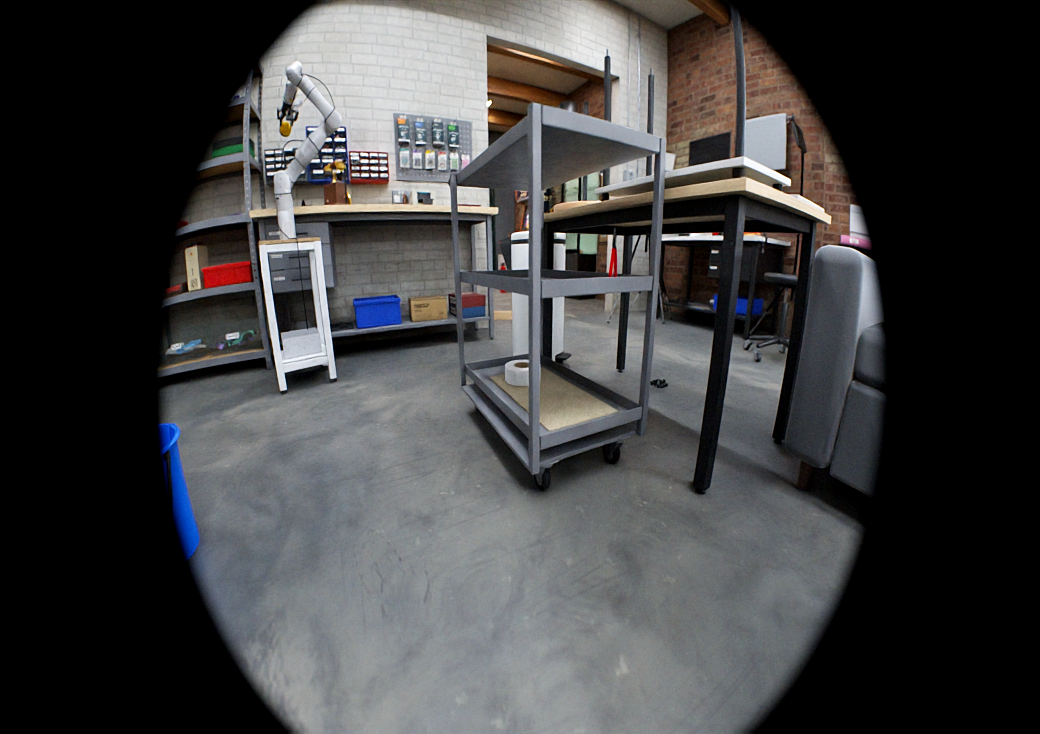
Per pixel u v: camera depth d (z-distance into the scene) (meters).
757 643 0.555
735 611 0.625
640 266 4.220
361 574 0.733
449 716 0.484
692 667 0.537
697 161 3.480
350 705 0.483
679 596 0.673
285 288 2.097
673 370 2.073
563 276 1.376
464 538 0.844
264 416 1.499
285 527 0.851
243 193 2.202
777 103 2.691
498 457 1.190
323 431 1.371
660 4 3.164
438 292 3.102
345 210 2.120
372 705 0.488
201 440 1.260
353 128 2.475
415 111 2.661
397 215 2.349
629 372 2.045
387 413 1.538
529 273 0.781
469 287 3.231
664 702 0.491
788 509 0.883
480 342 2.817
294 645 0.562
